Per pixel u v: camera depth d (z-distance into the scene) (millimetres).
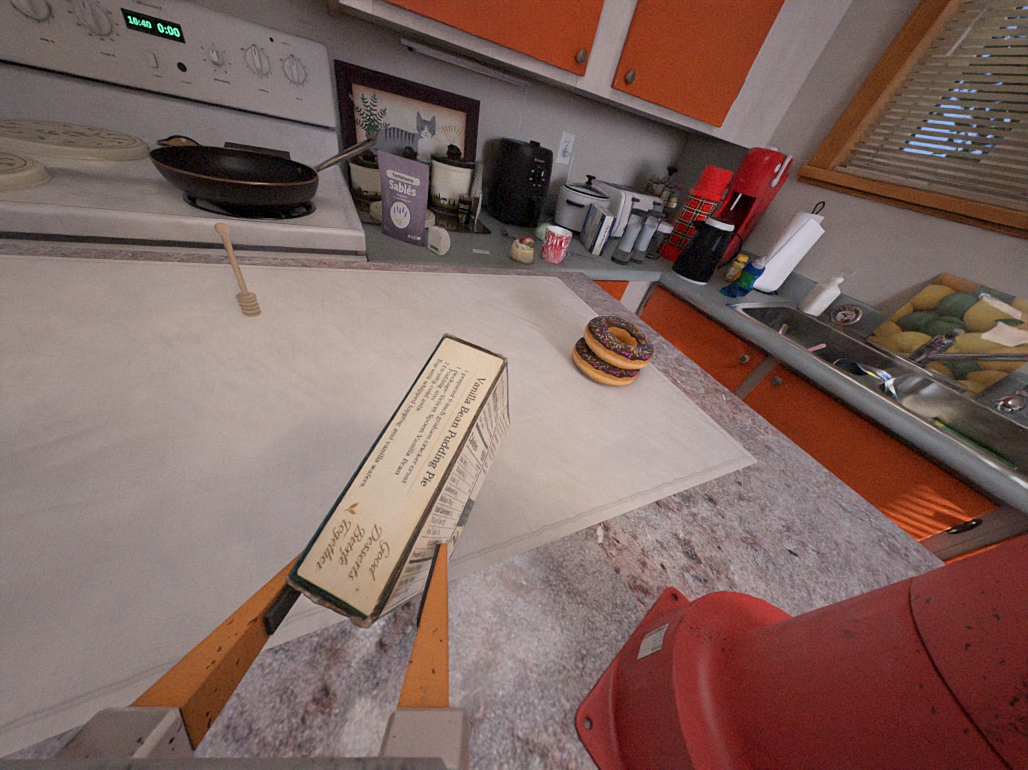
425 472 120
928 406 972
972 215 935
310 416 318
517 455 336
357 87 1021
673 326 1248
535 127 1315
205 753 159
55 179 595
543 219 1469
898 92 1062
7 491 221
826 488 400
